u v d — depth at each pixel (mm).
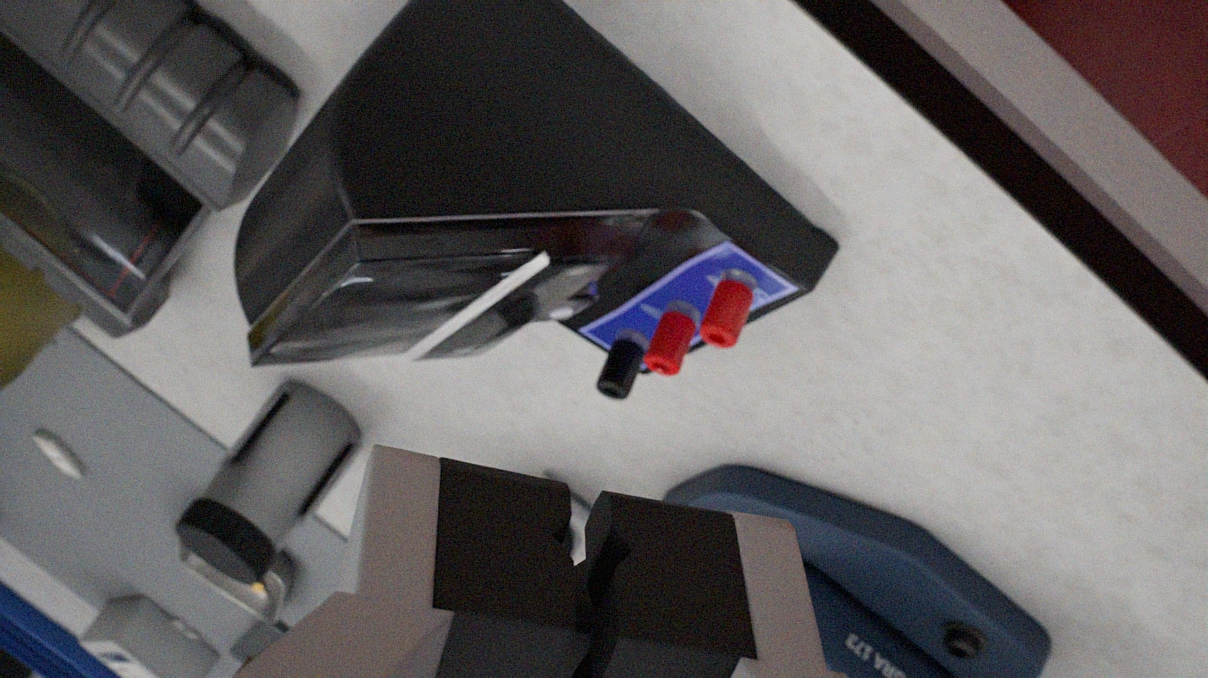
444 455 657
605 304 454
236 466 648
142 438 851
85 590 1277
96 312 627
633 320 455
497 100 371
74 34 459
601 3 384
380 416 659
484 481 104
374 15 435
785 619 101
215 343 689
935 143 364
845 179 390
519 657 96
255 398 717
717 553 105
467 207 359
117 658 1192
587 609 110
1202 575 446
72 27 454
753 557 105
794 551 107
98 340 768
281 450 651
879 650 533
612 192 380
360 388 646
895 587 518
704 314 437
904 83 359
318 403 666
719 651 96
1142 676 511
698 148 397
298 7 450
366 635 88
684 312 434
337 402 670
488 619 93
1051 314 390
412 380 614
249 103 466
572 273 382
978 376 427
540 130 375
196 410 773
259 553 636
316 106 489
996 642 513
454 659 95
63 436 935
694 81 390
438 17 369
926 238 392
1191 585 453
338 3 439
